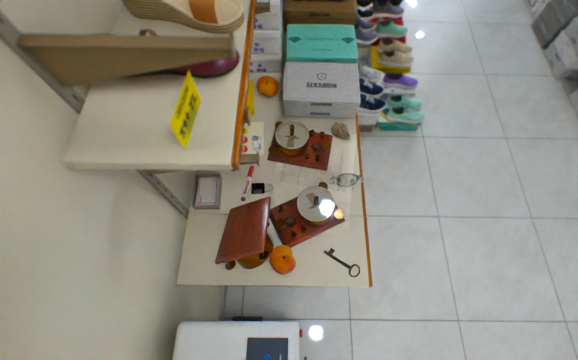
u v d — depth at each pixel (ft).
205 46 1.355
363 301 5.592
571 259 5.978
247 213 3.290
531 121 7.356
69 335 1.745
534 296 5.678
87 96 1.793
